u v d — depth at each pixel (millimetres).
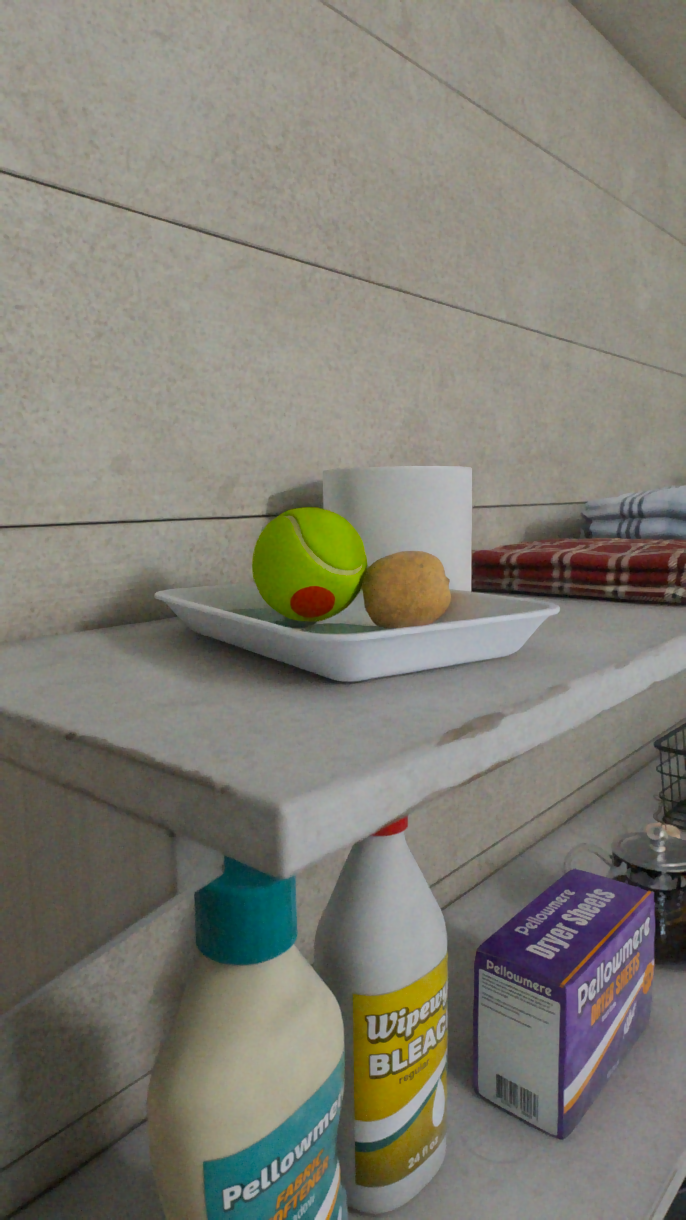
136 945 554
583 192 968
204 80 538
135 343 515
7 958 343
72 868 295
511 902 859
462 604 447
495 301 837
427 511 548
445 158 751
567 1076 536
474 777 283
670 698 1360
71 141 470
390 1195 485
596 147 986
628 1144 539
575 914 617
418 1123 491
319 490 657
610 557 593
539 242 897
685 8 926
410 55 701
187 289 542
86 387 491
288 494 631
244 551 600
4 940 343
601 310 1032
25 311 459
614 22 951
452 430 797
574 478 1013
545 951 568
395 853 483
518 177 852
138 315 515
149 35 504
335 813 226
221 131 552
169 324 534
